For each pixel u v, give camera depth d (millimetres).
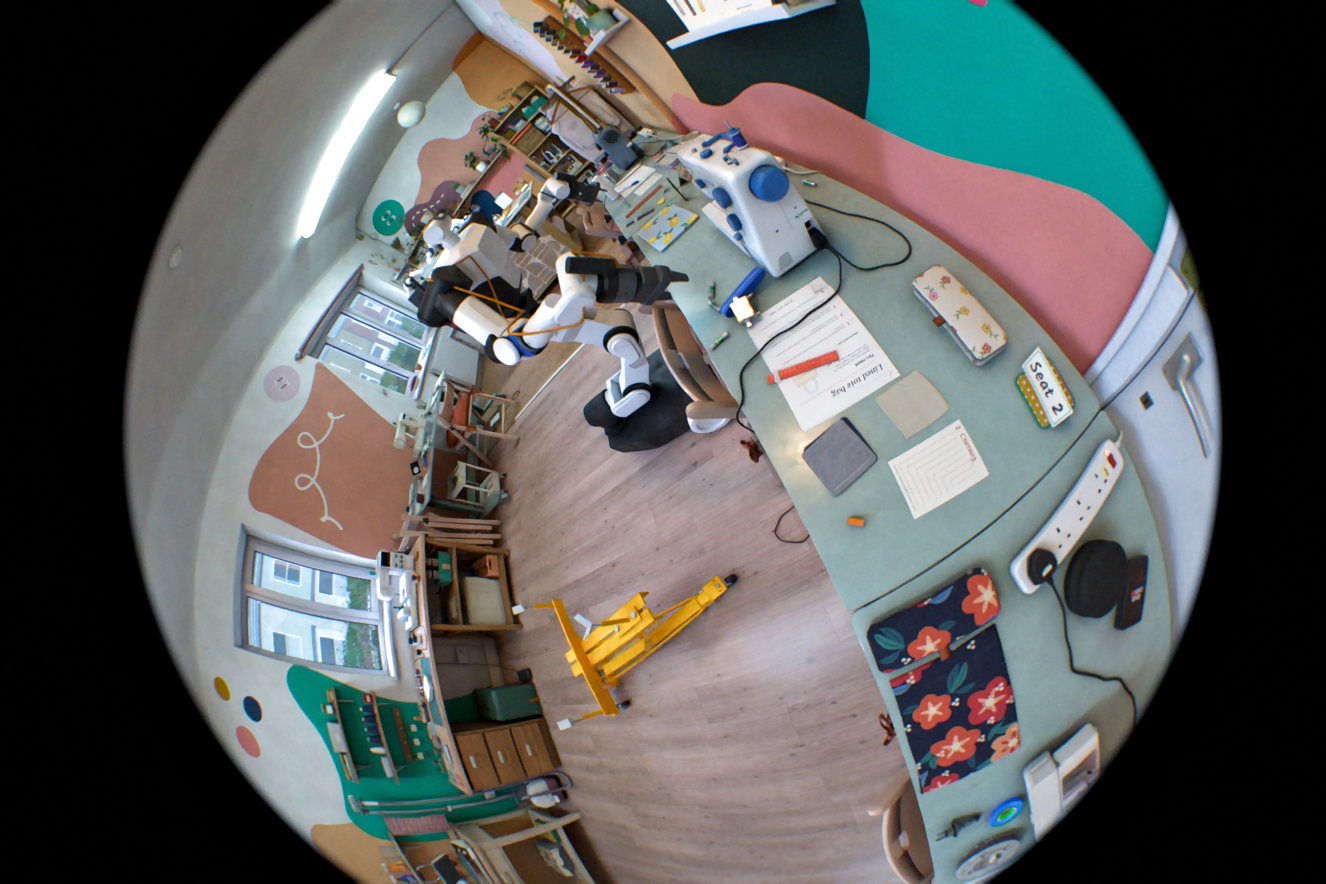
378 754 836
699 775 1024
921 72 190
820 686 946
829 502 520
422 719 1254
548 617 1921
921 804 192
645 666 1409
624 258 2650
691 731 1148
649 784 1120
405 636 1661
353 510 1846
